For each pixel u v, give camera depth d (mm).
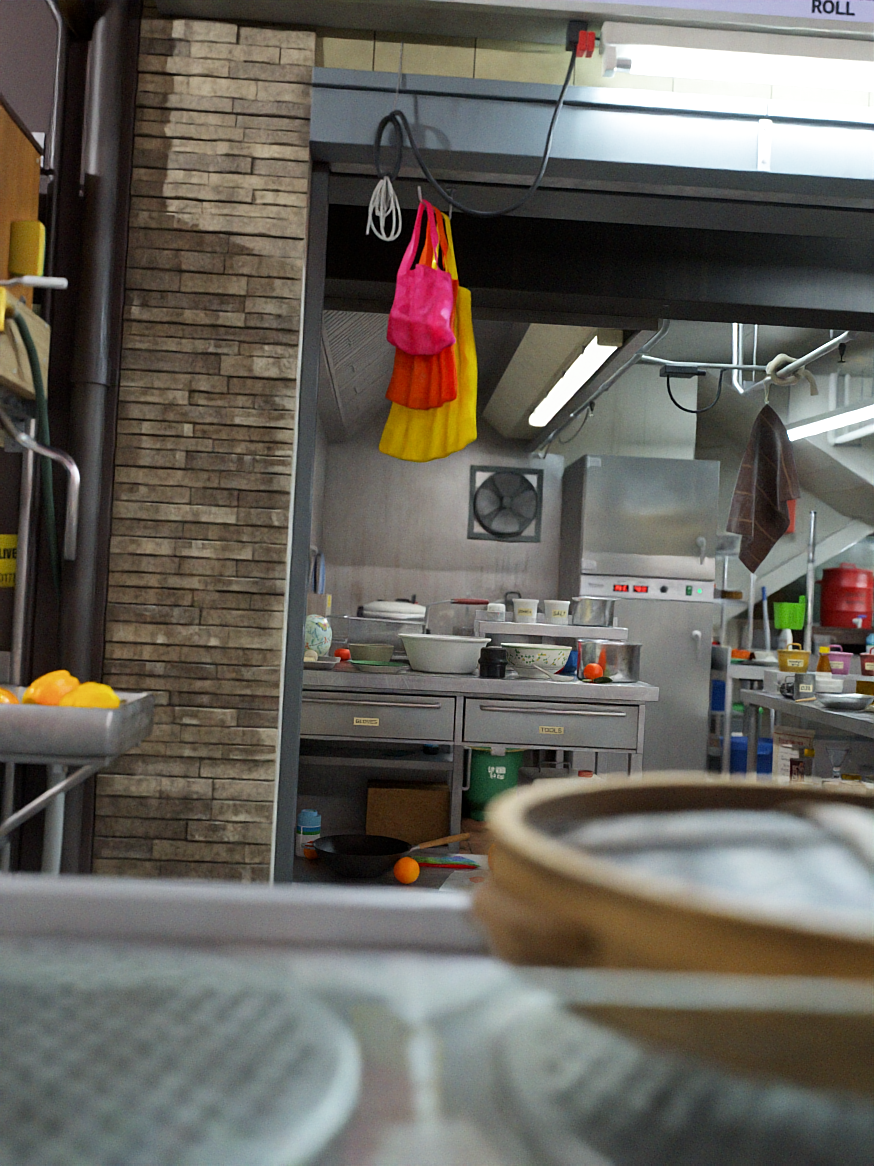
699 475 5902
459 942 920
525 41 2292
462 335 2363
